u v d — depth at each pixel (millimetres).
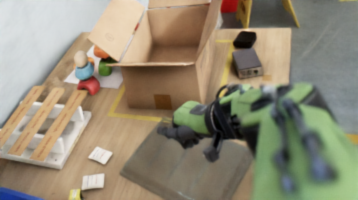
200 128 812
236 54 1242
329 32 2639
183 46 1405
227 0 3176
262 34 1341
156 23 1420
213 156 712
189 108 864
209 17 1174
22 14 1440
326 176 206
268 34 1332
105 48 1195
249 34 1316
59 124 1165
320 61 2435
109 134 1157
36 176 1104
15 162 1176
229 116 691
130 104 1220
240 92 683
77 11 1766
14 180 1116
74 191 971
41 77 1523
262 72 1171
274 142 336
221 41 1377
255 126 446
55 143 1120
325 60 2429
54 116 1264
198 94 1107
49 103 1267
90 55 1555
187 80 1105
